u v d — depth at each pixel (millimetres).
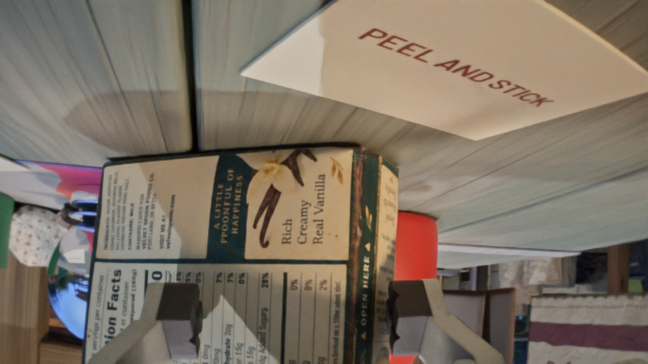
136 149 195
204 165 187
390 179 183
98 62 119
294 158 171
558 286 3663
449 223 320
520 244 407
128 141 185
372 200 168
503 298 1225
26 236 403
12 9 93
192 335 152
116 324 188
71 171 237
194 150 215
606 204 241
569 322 845
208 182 183
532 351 944
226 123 160
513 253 450
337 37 101
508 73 110
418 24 93
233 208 176
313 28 98
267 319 161
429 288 161
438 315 152
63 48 112
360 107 140
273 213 169
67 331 781
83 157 213
